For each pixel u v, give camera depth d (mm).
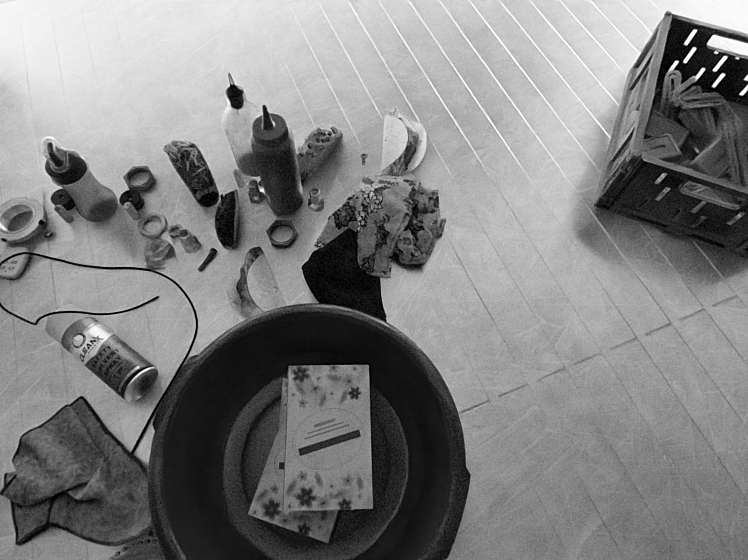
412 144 983
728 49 1148
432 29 1170
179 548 565
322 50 1137
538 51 1140
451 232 916
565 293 862
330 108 1056
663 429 760
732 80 1031
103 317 837
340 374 662
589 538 693
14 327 828
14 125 1028
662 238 915
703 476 730
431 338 824
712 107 1060
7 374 790
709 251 902
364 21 1182
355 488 605
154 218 927
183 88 1079
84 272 875
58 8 1197
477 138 1021
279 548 683
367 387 656
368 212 858
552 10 1207
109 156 992
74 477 699
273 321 692
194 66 1110
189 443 672
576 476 729
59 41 1145
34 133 1017
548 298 859
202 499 679
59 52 1128
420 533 613
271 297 832
